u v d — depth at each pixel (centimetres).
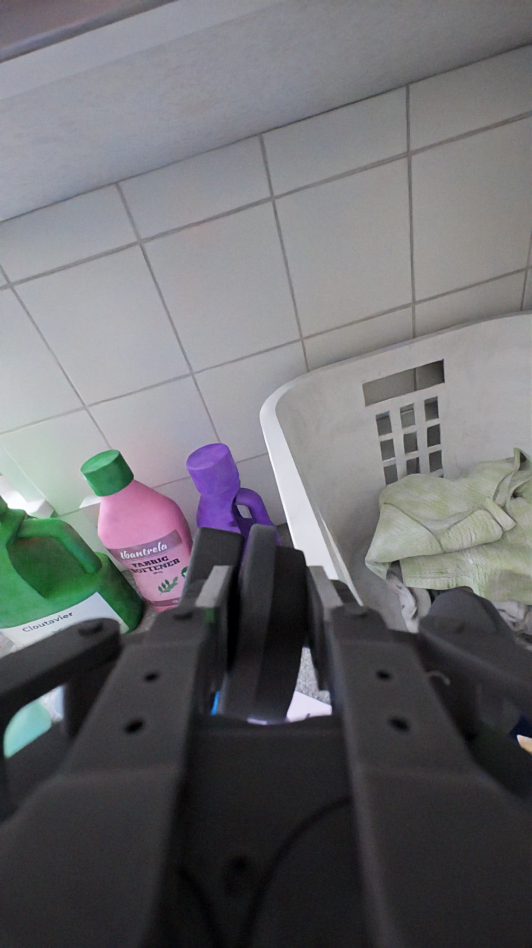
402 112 34.2
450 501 39.0
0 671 5.8
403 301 43.9
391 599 44.2
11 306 38.6
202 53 17.5
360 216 38.4
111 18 11.4
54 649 6.5
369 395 50.3
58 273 37.5
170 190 35.0
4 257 36.2
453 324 46.4
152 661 5.2
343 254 40.2
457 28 24.2
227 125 28.7
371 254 40.6
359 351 46.7
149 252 37.6
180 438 50.0
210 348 43.8
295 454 39.5
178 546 45.0
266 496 57.8
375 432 47.1
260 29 17.0
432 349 43.1
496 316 42.6
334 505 48.0
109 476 38.7
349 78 27.1
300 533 21.3
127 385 45.0
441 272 42.6
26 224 35.0
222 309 41.6
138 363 43.7
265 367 46.1
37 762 6.2
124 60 16.0
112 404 46.1
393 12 19.4
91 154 25.5
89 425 47.2
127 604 49.9
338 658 5.4
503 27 26.7
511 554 34.7
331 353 46.3
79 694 6.6
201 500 43.6
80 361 42.6
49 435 47.2
